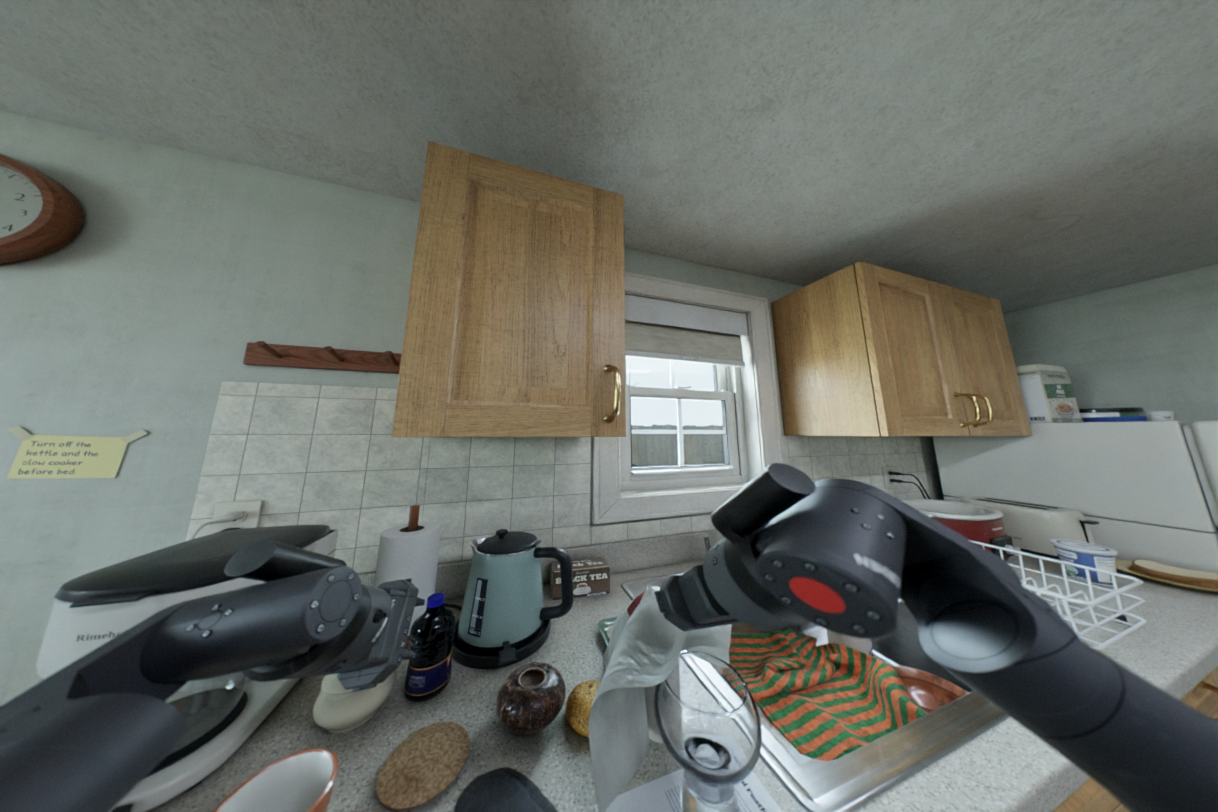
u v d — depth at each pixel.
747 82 0.548
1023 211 0.865
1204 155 0.690
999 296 1.401
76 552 0.540
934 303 1.025
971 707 0.421
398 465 0.713
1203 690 0.584
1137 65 0.521
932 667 0.631
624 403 0.587
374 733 0.385
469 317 0.524
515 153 0.688
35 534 0.529
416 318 0.490
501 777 0.333
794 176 0.748
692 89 0.559
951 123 0.620
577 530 0.823
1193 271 1.169
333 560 0.311
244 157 0.700
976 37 0.485
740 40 0.489
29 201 0.579
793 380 1.108
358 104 0.586
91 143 0.636
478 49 0.502
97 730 0.145
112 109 0.596
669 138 0.653
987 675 0.153
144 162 0.659
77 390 0.572
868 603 0.152
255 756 0.357
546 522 0.800
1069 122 0.617
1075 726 0.137
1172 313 1.200
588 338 0.589
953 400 0.966
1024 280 1.254
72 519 0.545
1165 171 0.732
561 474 0.833
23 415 0.546
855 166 0.720
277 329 0.687
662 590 0.311
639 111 0.598
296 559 0.272
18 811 0.120
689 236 0.978
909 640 0.669
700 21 0.467
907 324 0.953
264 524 0.621
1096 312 1.354
